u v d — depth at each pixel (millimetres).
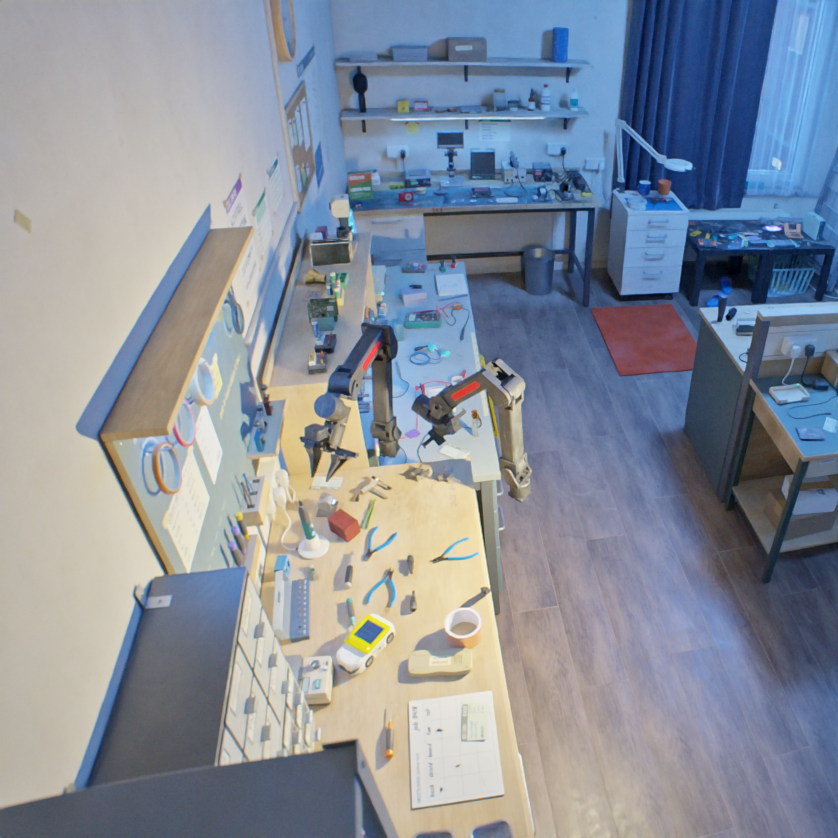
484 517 2409
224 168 1646
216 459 1402
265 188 2083
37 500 763
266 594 1662
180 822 511
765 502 3215
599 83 4553
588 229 4520
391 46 4027
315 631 1598
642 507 3349
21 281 767
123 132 1066
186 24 1386
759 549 3203
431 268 3444
